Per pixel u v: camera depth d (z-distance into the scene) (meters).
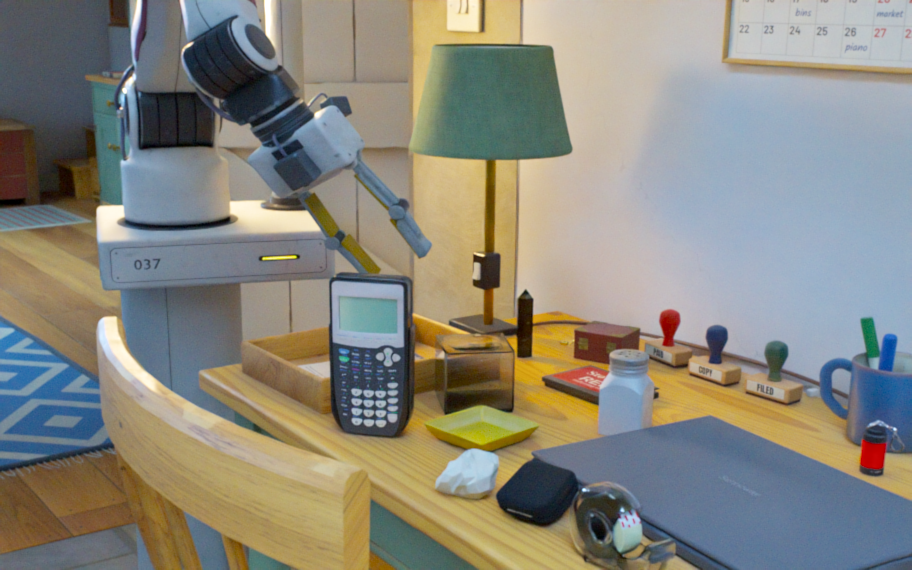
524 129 1.507
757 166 1.458
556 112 1.539
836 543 0.982
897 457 1.224
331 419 1.324
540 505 1.042
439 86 1.530
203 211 1.710
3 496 2.792
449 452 1.230
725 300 1.534
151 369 1.771
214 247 1.665
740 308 1.515
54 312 4.395
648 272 1.643
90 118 7.110
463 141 1.508
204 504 0.836
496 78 1.497
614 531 0.961
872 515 1.035
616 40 1.628
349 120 2.346
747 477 1.114
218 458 0.810
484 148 1.502
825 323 1.409
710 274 1.549
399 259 2.450
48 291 4.704
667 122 1.572
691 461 1.152
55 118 7.003
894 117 1.293
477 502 1.109
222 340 1.786
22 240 5.668
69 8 6.904
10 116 6.868
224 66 1.201
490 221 1.623
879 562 0.955
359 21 2.316
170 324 1.746
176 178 1.689
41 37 6.859
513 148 1.504
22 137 6.486
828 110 1.362
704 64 1.505
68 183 7.037
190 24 1.238
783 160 1.425
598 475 1.117
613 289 1.708
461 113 1.508
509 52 1.495
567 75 1.721
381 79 2.349
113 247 1.631
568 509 1.095
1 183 6.484
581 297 1.770
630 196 1.651
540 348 1.594
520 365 1.520
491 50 1.494
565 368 1.509
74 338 4.067
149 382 0.907
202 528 1.841
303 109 1.241
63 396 3.465
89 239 5.701
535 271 1.852
